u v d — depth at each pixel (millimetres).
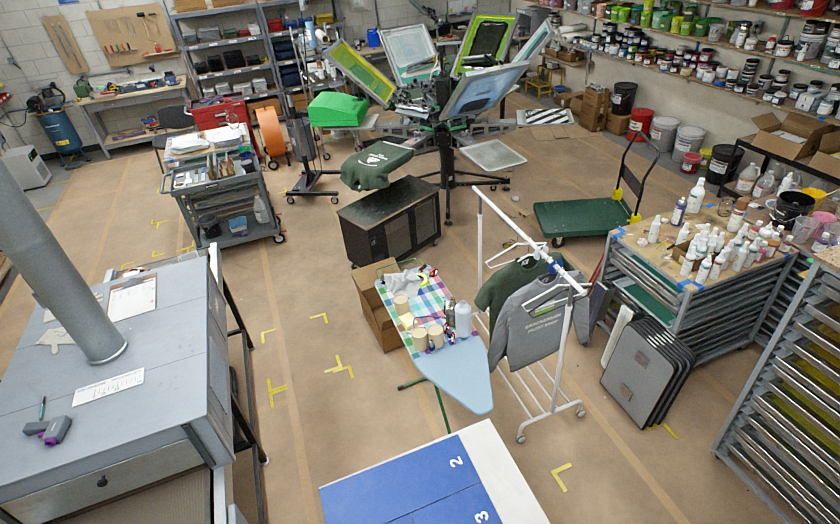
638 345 2790
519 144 6356
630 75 6341
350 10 7639
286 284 4281
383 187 4051
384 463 1862
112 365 1973
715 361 3229
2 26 6194
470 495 1741
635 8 5681
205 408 1759
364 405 3158
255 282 4341
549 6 6941
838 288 1778
